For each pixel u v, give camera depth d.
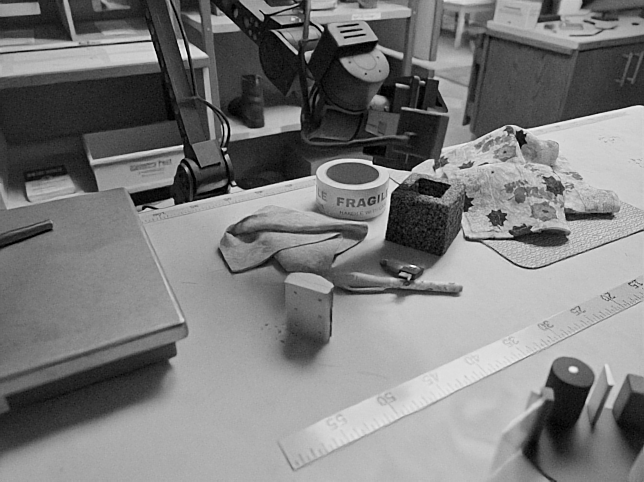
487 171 0.708
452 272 0.608
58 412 0.432
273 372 0.472
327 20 1.893
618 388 0.460
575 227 0.694
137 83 2.199
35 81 1.428
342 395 0.450
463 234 0.681
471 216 0.696
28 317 0.446
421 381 0.462
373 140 0.446
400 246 0.655
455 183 0.652
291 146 2.412
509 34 2.790
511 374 0.473
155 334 0.436
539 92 2.731
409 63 2.154
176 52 0.883
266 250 0.627
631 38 2.610
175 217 0.712
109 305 0.461
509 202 0.689
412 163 0.619
